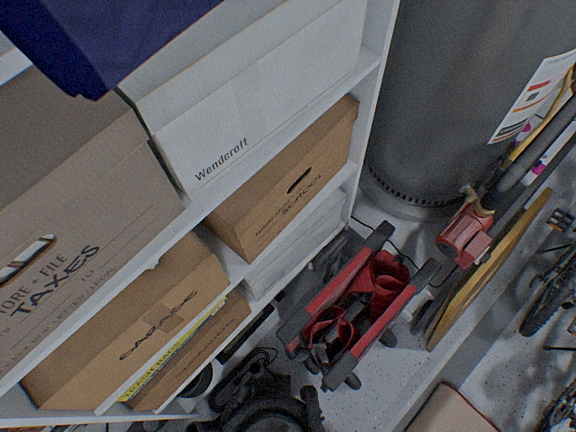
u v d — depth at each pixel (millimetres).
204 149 653
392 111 1407
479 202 1200
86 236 572
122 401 1203
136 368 1002
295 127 788
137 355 952
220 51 525
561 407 1639
